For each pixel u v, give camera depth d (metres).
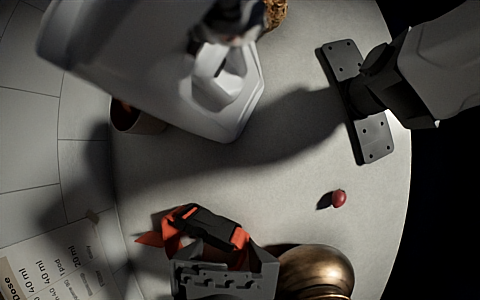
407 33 0.070
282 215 0.244
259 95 0.240
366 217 0.219
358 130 0.209
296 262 0.176
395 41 0.090
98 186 0.267
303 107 0.233
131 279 0.301
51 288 0.100
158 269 0.294
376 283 0.212
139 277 0.310
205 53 0.078
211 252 0.268
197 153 0.264
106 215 0.278
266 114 0.243
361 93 0.169
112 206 0.299
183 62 0.071
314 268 0.161
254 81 0.186
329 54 0.211
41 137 0.143
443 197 0.830
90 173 0.250
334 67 0.211
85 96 0.232
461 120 0.727
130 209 0.298
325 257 0.169
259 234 0.252
